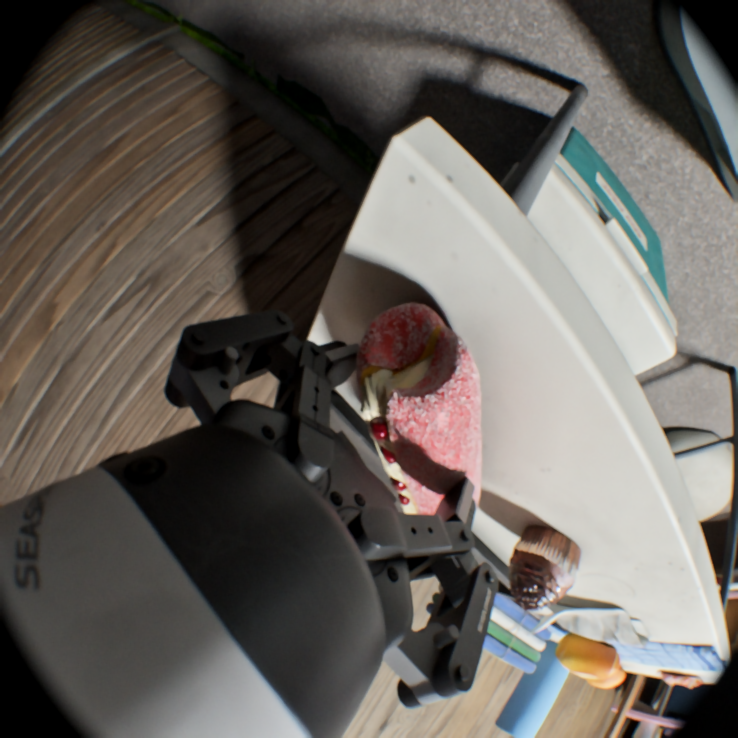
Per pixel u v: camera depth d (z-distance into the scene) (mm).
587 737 745
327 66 817
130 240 681
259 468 56
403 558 99
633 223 497
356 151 997
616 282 431
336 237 901
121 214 688
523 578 226
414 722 611
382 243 160
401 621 81
